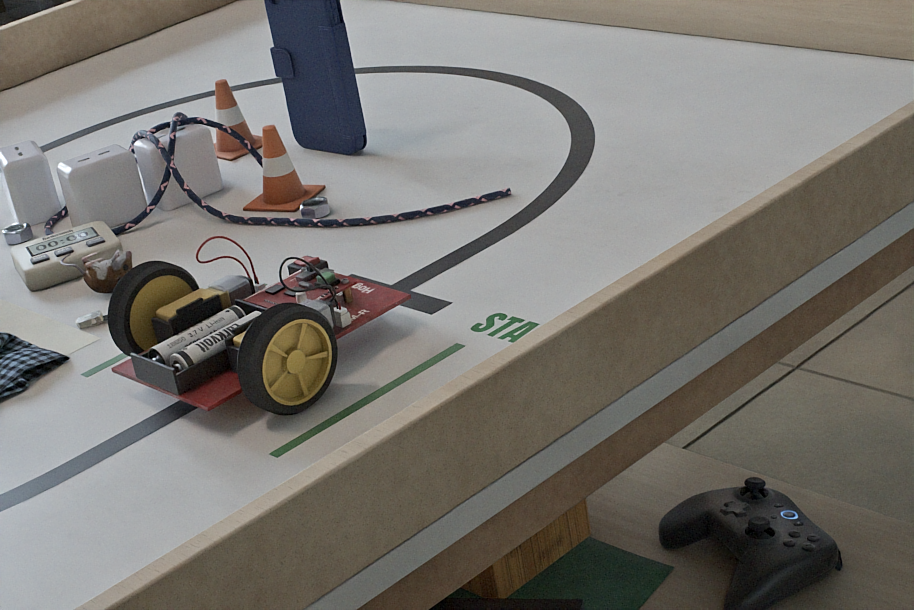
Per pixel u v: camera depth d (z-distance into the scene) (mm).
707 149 1276
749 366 1124
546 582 1474
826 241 1067
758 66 1428
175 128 1338
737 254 1005
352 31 1732
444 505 873
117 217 1334
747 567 1386
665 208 1189
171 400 1046
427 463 858
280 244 1246
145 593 751
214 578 776
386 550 850
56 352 1126
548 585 1469
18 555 909
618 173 1262
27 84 1755
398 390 1008
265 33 1781
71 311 1197
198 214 1330
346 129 1379
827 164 1055
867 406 1963
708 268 988
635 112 1376
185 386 1005
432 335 1068
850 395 1991
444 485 870
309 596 820
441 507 872
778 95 1357
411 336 1071
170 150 1326
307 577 816
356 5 1822
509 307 1086
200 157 1352
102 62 1784
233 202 1341
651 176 1246
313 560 817
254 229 1281
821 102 1327
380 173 1345
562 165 1296
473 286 1124
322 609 827
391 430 840
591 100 1420
